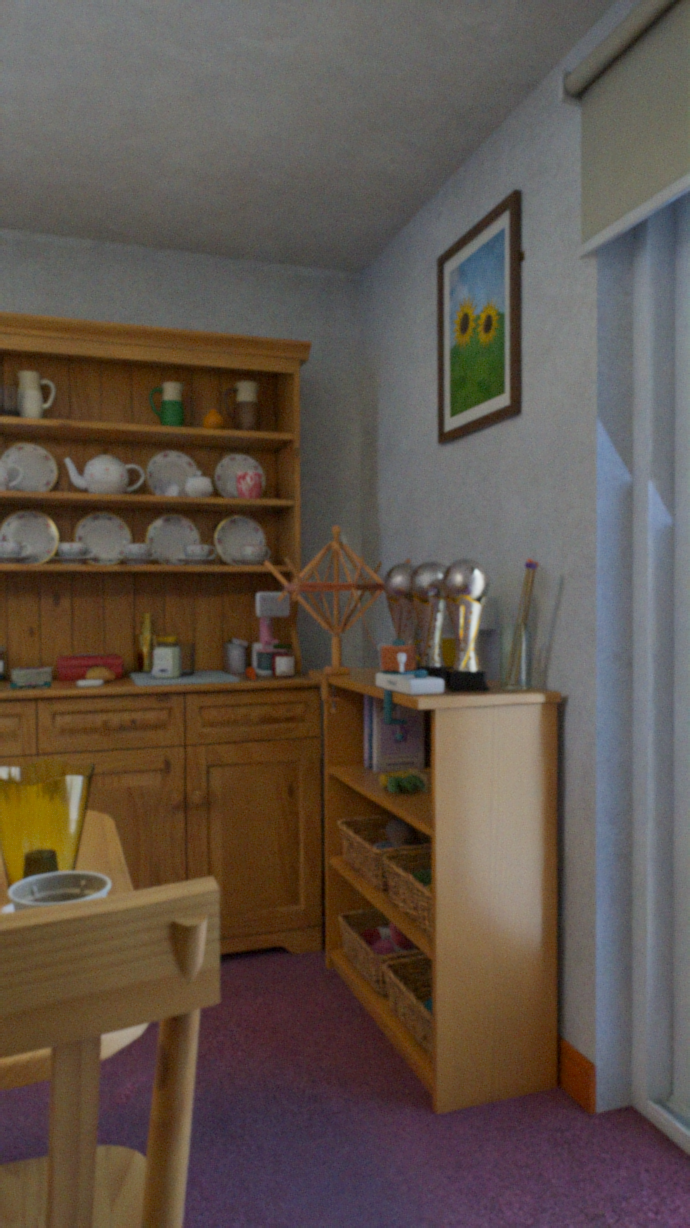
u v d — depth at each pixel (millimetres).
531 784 1881
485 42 1832
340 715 2537
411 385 2701
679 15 1513
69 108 2069
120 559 2689
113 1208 923
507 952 1870
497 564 2195
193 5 1713
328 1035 2154
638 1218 1513
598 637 1801
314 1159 1677
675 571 1793
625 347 1809
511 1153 1692
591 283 1800
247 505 2791
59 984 571
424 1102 1865
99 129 2162
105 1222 903
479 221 2221
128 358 2618
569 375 1880
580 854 1865
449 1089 1830
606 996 1825
